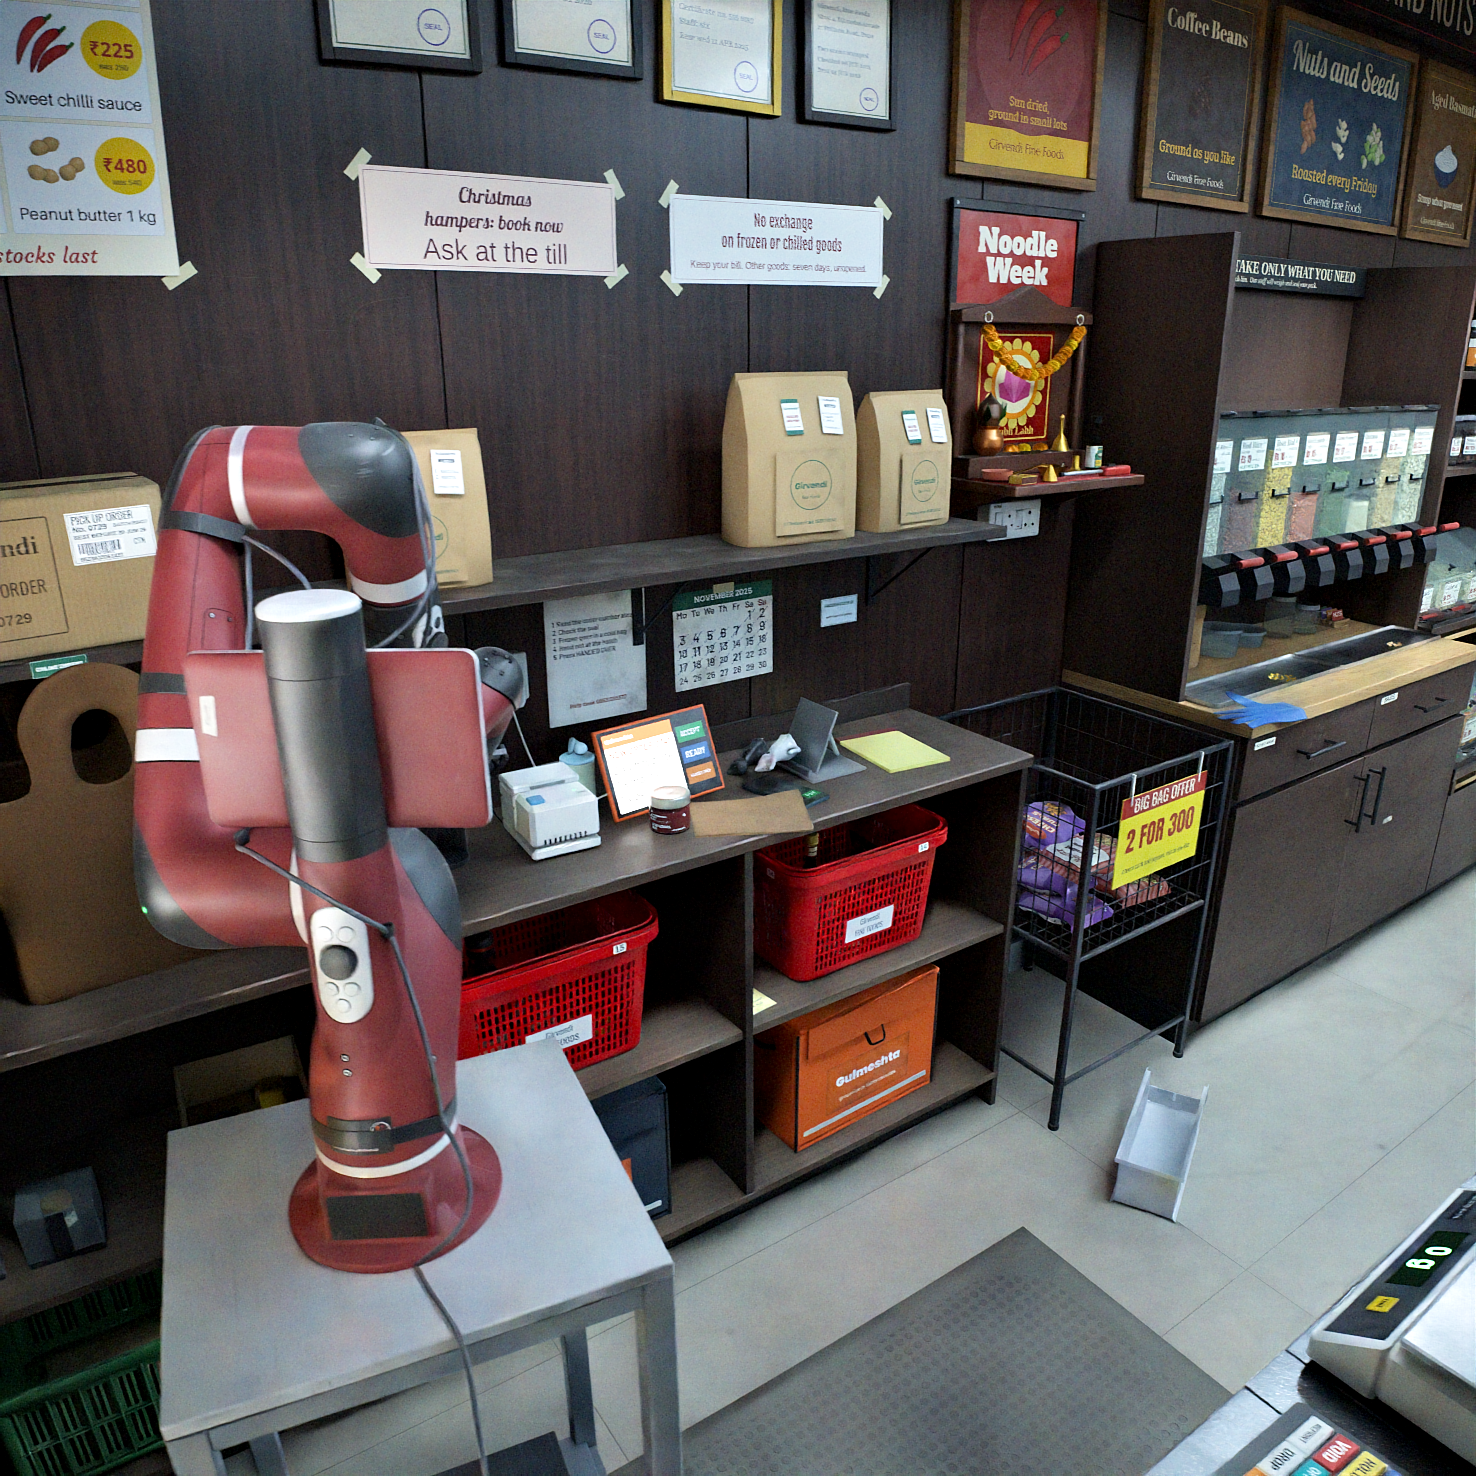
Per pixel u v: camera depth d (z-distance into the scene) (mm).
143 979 1470
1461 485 3708
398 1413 1808
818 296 2121
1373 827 2967
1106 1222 2209
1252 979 2801
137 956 1461
